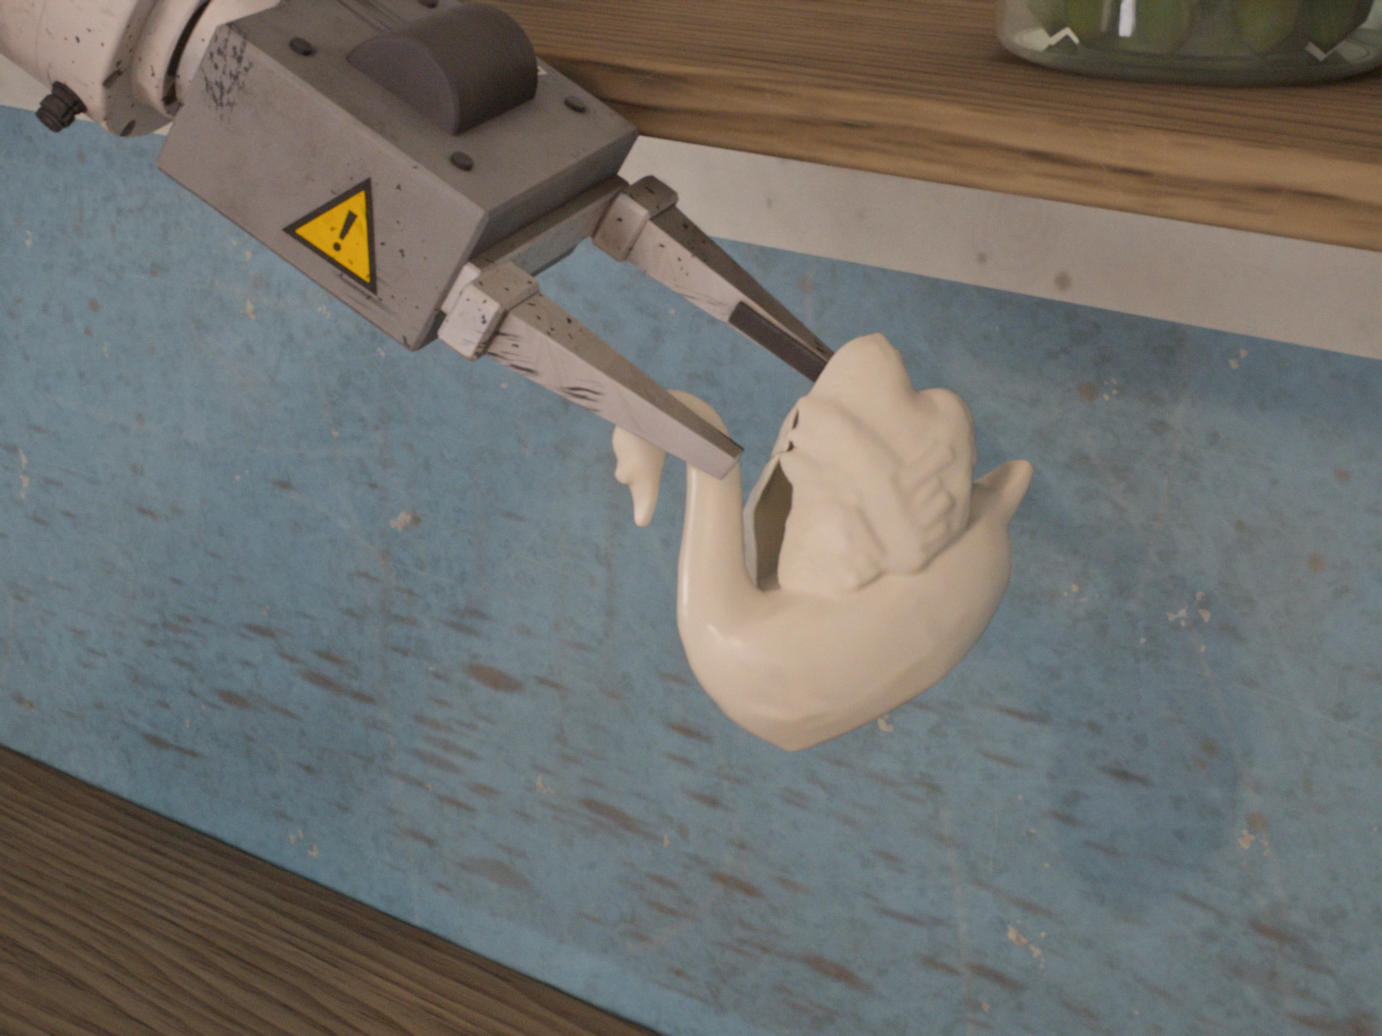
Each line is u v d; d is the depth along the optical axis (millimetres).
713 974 1135
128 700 1379
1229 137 615
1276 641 912
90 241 1310
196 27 671
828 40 777
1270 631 913
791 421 688
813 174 1000
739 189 1025
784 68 717
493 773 1201
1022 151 650
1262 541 907
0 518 1420
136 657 1366
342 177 642
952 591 674
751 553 688
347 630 1246
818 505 667
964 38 788
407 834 1252
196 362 1276
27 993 1186
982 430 975
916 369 988
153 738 1372
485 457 1156
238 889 1293
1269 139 613
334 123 637
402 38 651
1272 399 892
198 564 1312
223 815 1347
